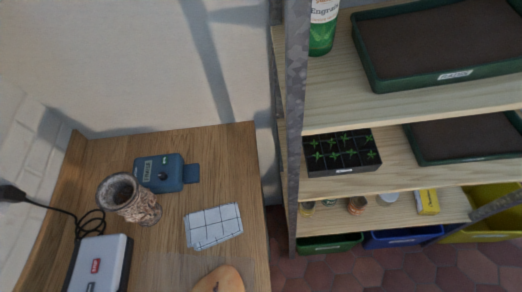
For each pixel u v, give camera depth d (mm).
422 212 1209
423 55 567
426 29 600
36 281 826
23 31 720
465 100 550
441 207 1248
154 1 667
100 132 1065
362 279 1589
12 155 808
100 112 972
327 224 1252
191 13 698
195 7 686
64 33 723
